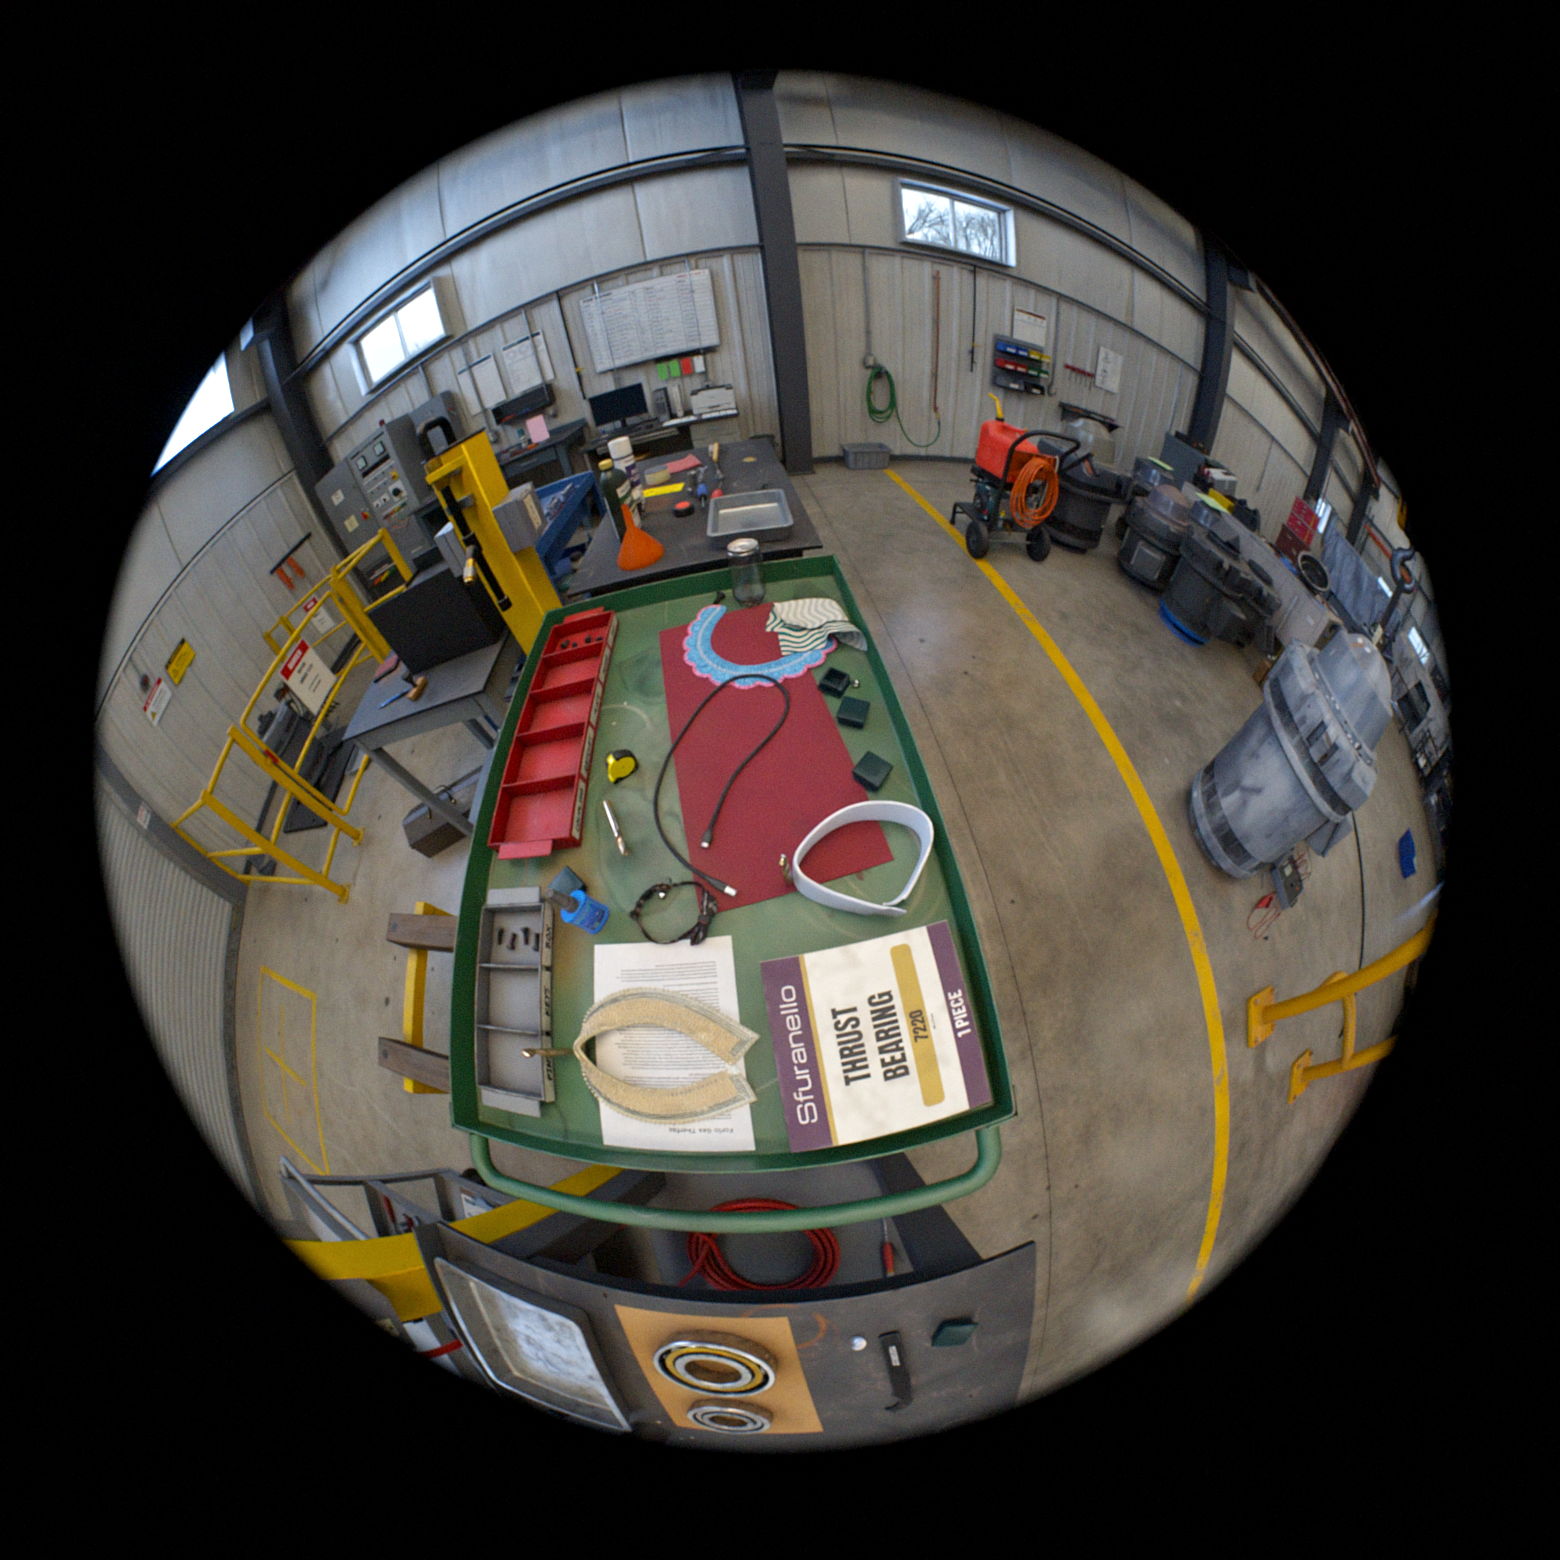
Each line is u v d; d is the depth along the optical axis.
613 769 0.535
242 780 1.513
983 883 1.233
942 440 3.360
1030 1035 0.934
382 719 0.754
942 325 2.273
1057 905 1.146
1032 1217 0.559
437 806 1.106
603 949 0.430
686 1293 0.198
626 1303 0.151
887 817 0.481
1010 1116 0.250
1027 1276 0.129
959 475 3.295
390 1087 0.850
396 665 0.877
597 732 0.616
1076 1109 0.752
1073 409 2.706
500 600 0.680
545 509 1.364
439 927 0.829
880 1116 0.277
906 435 3.186
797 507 0.992
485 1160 0.245
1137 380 2.159
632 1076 0.346
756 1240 0.551
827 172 0.903
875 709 0.588
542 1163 0.790
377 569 2.934
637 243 1.483
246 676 1.547
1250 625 1.549
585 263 1.531
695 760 0.564
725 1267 0.490
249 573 1.343
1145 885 1.108
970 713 1.624
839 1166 0.665
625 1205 0.238
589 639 0.741
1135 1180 0.497
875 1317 0.137
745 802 0.521
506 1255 0.166
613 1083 0.331
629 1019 0.372
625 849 0.496
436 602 0.694
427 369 1.757
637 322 2.122
